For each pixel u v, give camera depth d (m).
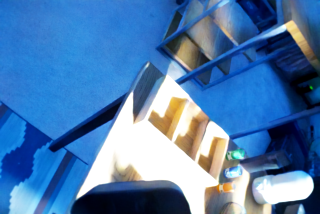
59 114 1.259
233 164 0.780
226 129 2.144
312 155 2.660
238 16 1.811
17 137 1.091
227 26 1.640
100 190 0.102
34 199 1.065
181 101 0.682
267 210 0.839
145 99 0.623
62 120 1.261
